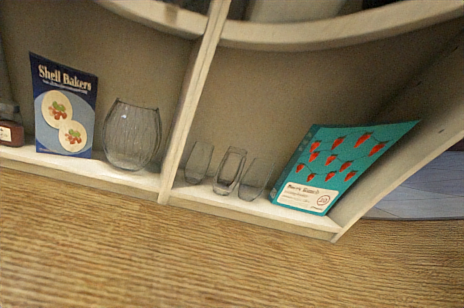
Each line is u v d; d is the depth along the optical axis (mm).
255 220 933
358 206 886
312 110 952
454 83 845
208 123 986
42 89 808
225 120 975
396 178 827
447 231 1095
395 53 909
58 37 900
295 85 919
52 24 890
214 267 678
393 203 1364
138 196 921
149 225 784
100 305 501
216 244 773
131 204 871
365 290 729
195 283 611
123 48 891
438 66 899
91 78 817
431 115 842
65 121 873
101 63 915
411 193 1488
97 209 797
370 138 843
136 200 902
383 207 1314
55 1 870
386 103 959
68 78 805
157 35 871
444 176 1709
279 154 1029
